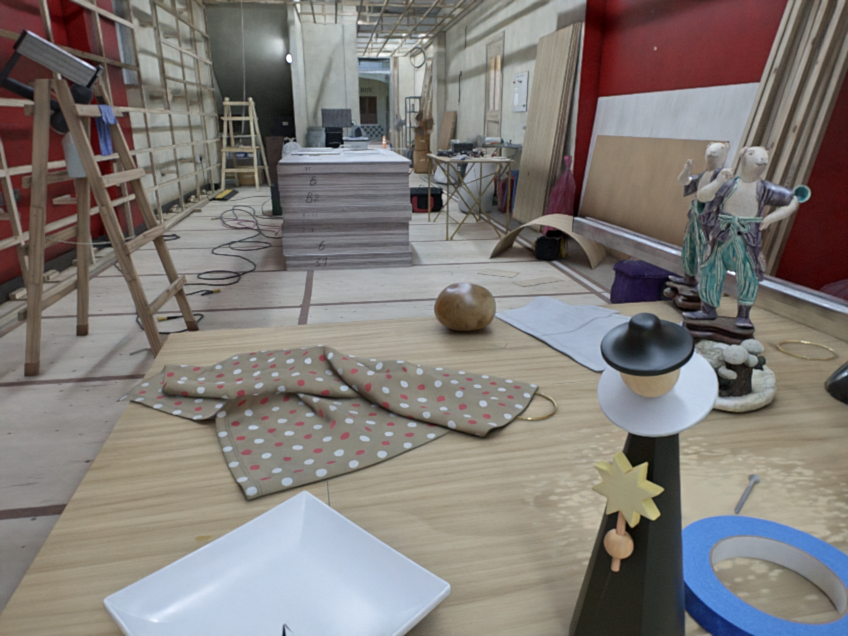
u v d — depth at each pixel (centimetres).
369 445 57.3
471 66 997.2
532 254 480.0
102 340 292.7
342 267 432.4
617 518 32.1
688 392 28.8
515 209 649.6
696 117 380.6
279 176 408.3
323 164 409.9
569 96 528.1
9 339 294.3
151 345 254.2
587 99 526.7
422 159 1213.1
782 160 266.4
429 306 345.5
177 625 36.9
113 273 421.2
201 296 365.9
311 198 415.9
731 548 43.2
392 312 334.8
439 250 495.5
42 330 306.8
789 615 38.6
